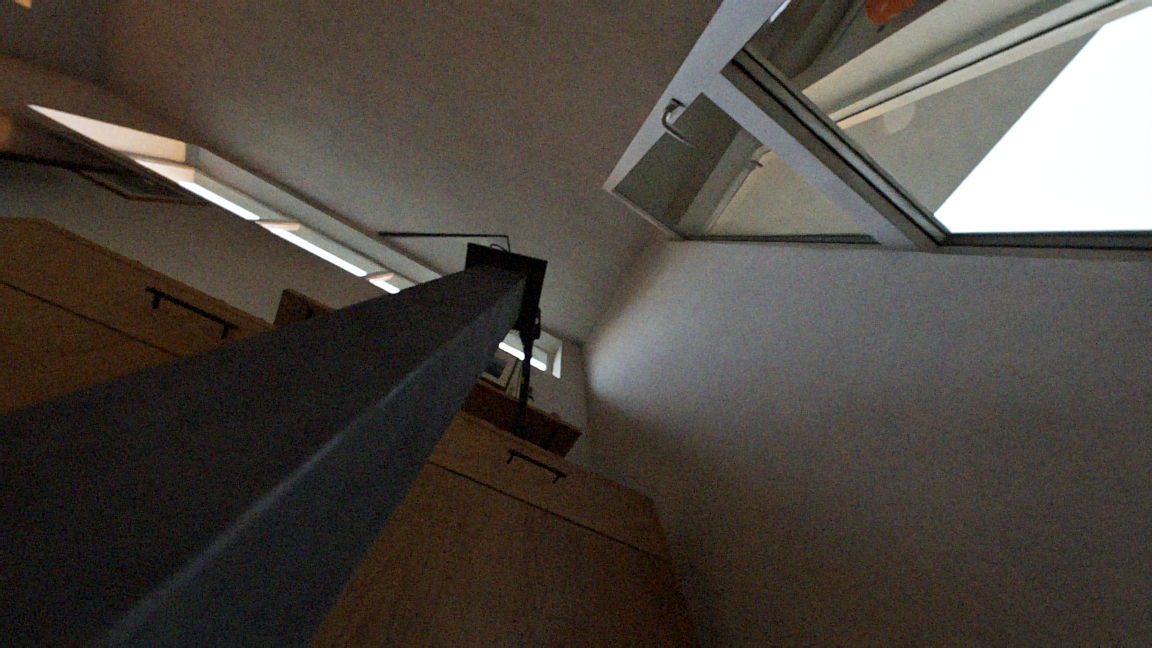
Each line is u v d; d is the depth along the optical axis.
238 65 2.295
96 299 0.489
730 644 0.579
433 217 2.663
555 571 0.502
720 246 1.449
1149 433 0.327
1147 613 0.286
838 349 0.681
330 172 2.536
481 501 0.541
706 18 2.261
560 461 0.748
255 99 2.365
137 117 2.180
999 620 0.350
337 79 2.335
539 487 0.640
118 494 0.076
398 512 0.453
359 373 0.150
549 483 0.665
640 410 1.342
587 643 0.435
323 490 0.106
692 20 2.263
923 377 0.522
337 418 0.118
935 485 0.447
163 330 0.504
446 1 2.200
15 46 1.960
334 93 2.363
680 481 0.910
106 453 0.085
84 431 0.090
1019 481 0.385
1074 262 0.436
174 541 0.070
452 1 2.201
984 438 0.428
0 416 0.088
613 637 0.461
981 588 0.371
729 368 0.967
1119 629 0.293
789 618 0.520
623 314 2.322
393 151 2.496
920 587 0.412
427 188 2.589
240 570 0.079
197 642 0.072
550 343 2.902
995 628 0.350
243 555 0.079
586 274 2.849
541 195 2.624
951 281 0.556
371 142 2.473
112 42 2.237
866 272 0.714
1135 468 0.325
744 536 0.658
